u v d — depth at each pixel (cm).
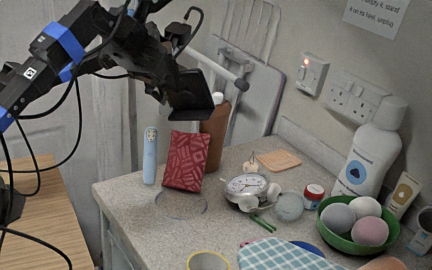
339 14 103.1
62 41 62.5
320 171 118.7
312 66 111.8
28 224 118.1
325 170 119.0
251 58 131.1
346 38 103.3
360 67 102.2
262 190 101.5
